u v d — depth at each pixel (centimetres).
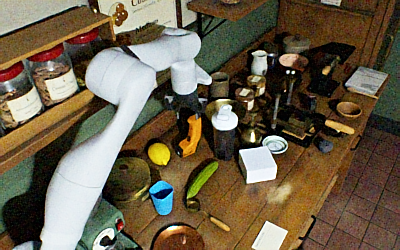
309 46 193.5
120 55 59.5
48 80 70.4
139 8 105.7
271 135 138.4
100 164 60.6
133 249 98.8
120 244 99.7
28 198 99.9
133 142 126.2
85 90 76.6
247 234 104.5
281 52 190.3
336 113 148.1
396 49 230.8
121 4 99.4
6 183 92.0
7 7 75.6
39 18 82.4
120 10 99.9
